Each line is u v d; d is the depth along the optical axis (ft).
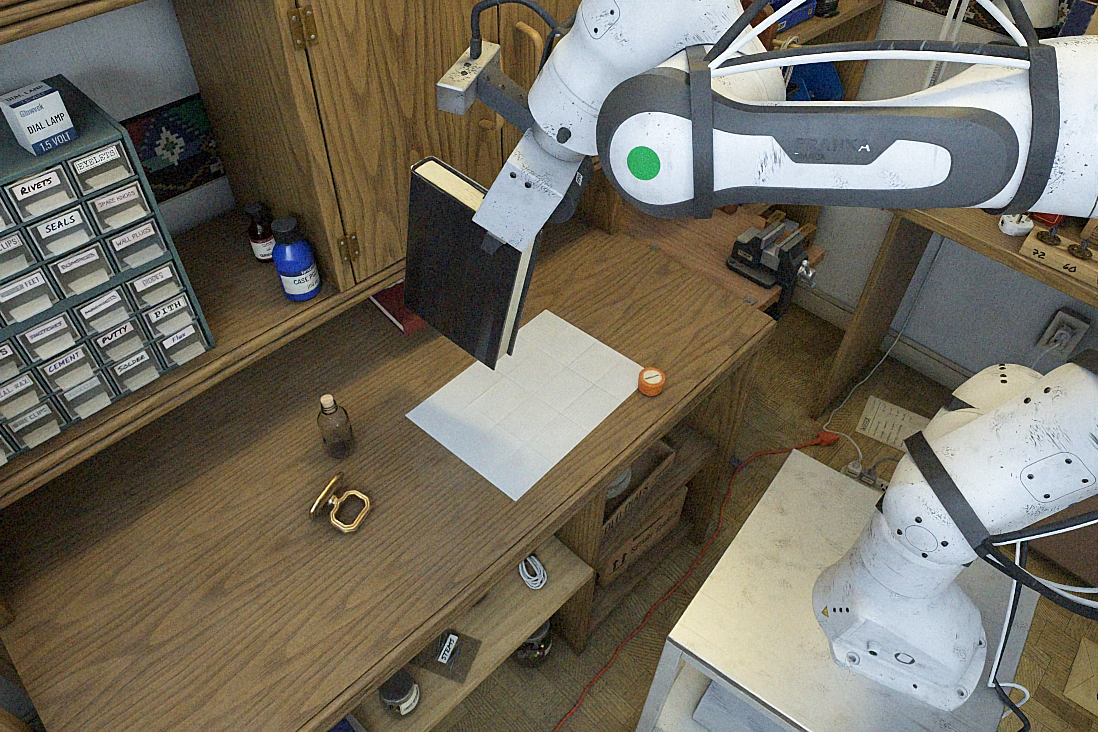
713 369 3.543
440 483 3.063
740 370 4.075
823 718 2.778
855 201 1.455
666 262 4.125
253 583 2.729
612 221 4.221
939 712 2.787
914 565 2.516
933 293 6.154
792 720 2.778
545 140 2.056
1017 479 1.969
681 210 1.625
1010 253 4.090
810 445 6.029
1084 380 1.854
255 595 2.696
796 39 3.739
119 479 3.048
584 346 3.642
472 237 2.487
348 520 2.931
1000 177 1.331
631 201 1.665
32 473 2.355
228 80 2.701
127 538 2.851
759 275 4.101
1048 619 4.945
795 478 3.578
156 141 3.060
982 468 2.017
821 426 6.172
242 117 2.786
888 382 6.538
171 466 3.101
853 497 3.501
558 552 3.946
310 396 3.393
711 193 1.545
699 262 4.235
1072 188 1.355
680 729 3.787
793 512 3.441
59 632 2.570
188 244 3.209
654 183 1.570
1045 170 1.329
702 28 1.689
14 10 1.678
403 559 2.813
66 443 2.430
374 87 2.568
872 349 6.452
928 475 2.087
